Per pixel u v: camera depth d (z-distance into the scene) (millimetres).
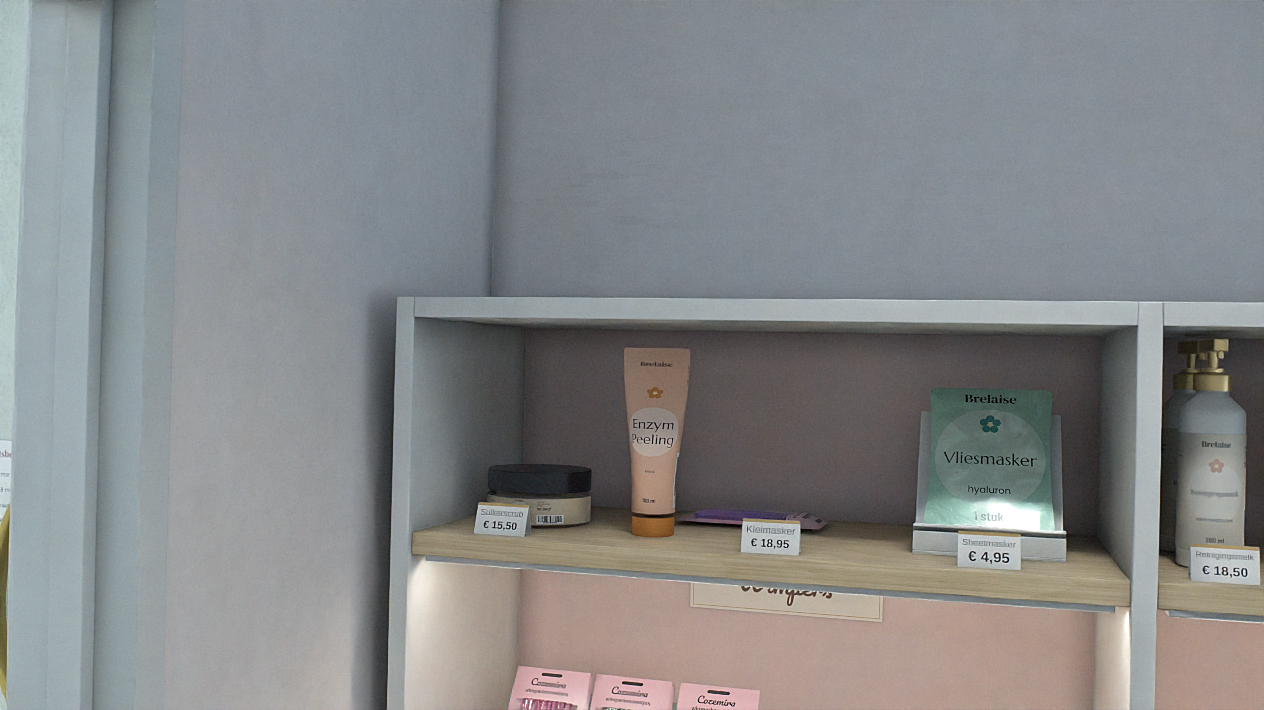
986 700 1147
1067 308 881
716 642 1226
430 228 1172
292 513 943
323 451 987
